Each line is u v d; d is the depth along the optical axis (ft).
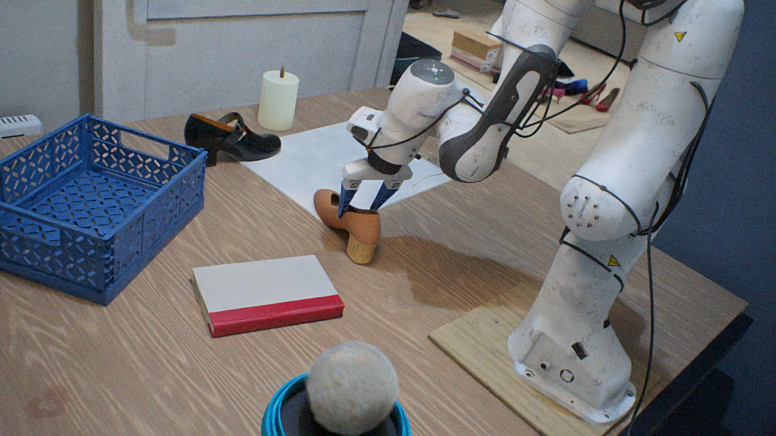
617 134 2.885
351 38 6.917
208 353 3.189
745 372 5.274
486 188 5.382
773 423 5.208
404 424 2.988
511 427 3.220
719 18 2.578
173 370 3.052
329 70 6.926
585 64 18.973
